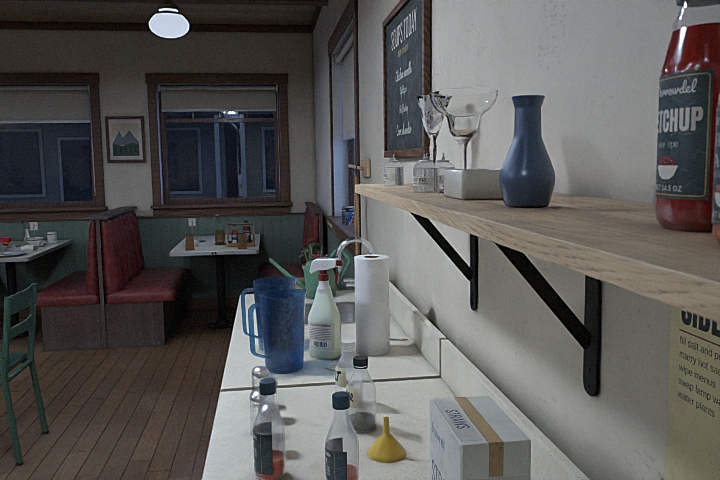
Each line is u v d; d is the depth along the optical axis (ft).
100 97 20.265
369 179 10.131
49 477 10.165
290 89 21.036
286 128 21.105
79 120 20.434
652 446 2.725
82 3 17.578
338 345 6.096
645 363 2.758
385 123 8.253
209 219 21.115
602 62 3.034
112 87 20.282
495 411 2.995
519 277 4.129
